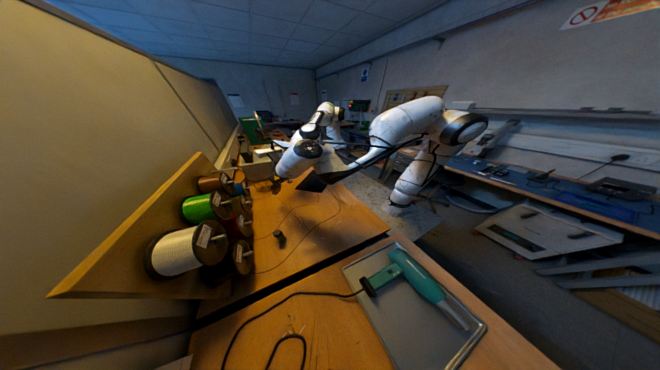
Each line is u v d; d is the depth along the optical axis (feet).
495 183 3.416
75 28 1.212
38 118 0.799
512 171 3.921
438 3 4.561
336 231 1.962
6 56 0.776
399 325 1.128
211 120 3.861
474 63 4.463
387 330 1.103
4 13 0.834
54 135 0.834
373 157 1.174
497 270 3.530
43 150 0.770
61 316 0.630
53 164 0.785
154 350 0.883
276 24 5.751
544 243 3.262
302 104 15.263
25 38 0.880
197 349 1.026
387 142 1.118
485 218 5.111
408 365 0.956
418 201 5.999
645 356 2.332
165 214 0.983
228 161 3.228
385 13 5.066
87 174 0.908
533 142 3.936
